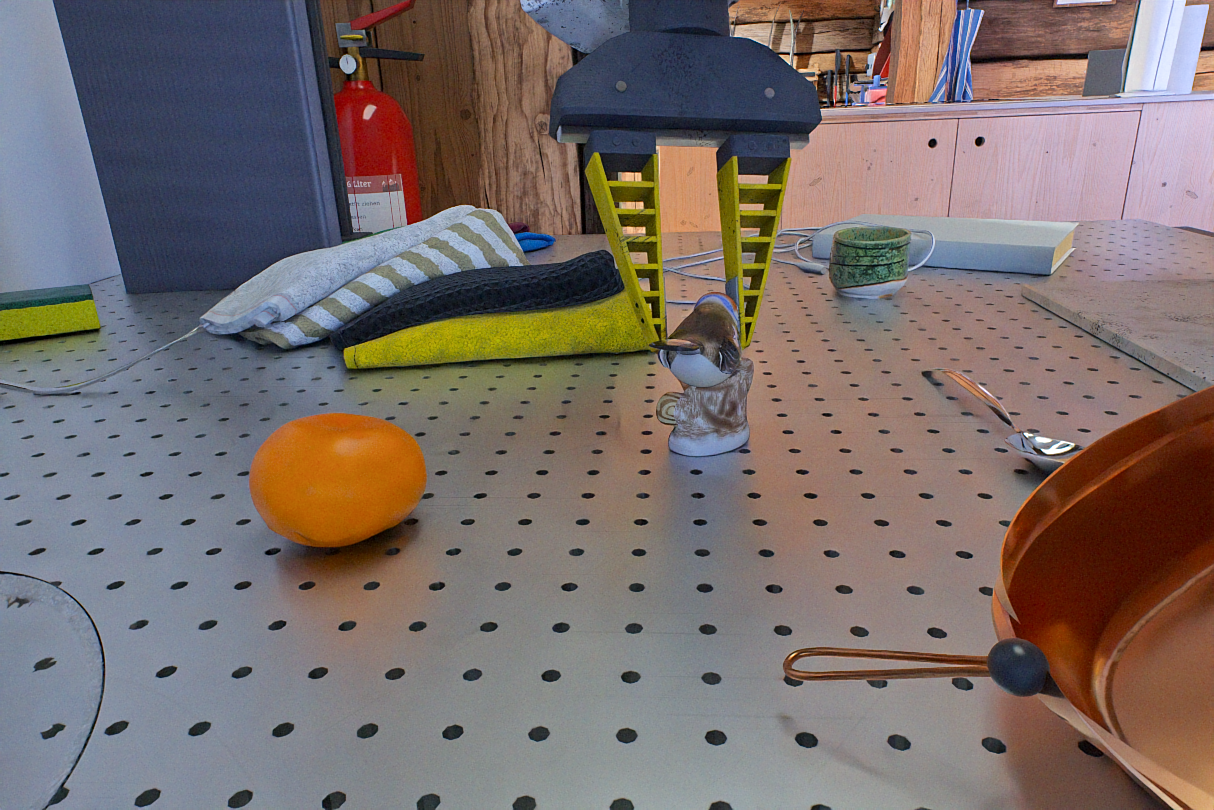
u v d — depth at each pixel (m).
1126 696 0.241
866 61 7.554
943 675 0.214
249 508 0.381
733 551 0.330
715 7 0.432
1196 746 0.219
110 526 0.370
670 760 0.227
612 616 0.291
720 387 0.415
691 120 0.432
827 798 0.214
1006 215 2.306
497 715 0.246
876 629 0.279
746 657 0.268
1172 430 0.295
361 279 0.647
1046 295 0.667
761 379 0.529
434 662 0.271
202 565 0.335
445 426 0.470
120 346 0.658
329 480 0.316
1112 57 2.595
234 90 0.795
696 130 0.443
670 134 0.440
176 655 0.280
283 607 0.304
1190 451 0.290
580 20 0.483
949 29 3.904
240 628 0.293
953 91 4.010
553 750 0.232
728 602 0.297
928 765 0.223
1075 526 0.273
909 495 0.371
